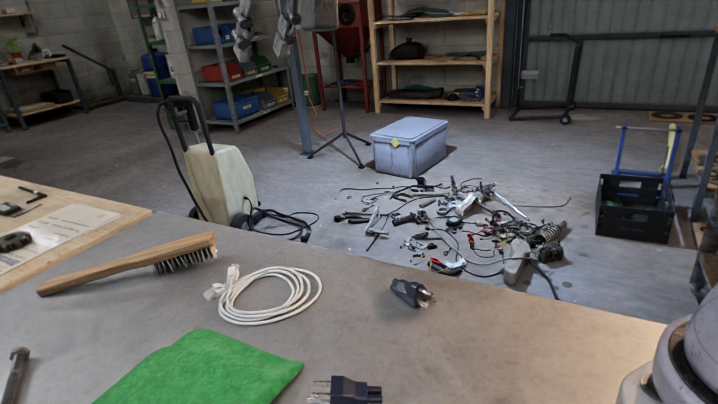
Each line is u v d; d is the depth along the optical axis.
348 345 0.458
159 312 0.535
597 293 1.783
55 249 0.705
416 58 4.412
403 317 0.489
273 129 4.433
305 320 0.499
